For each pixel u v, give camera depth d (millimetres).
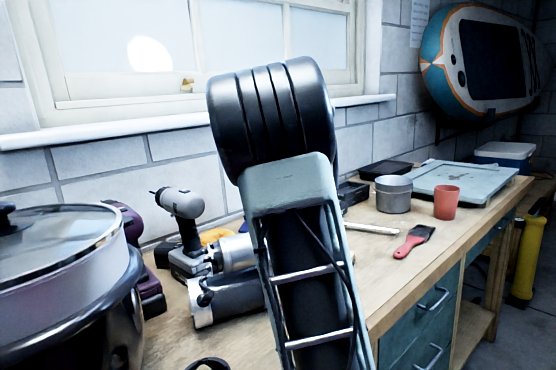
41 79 783
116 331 396
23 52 748
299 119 274
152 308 650
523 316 1824
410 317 833
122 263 419
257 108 269
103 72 896
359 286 716
